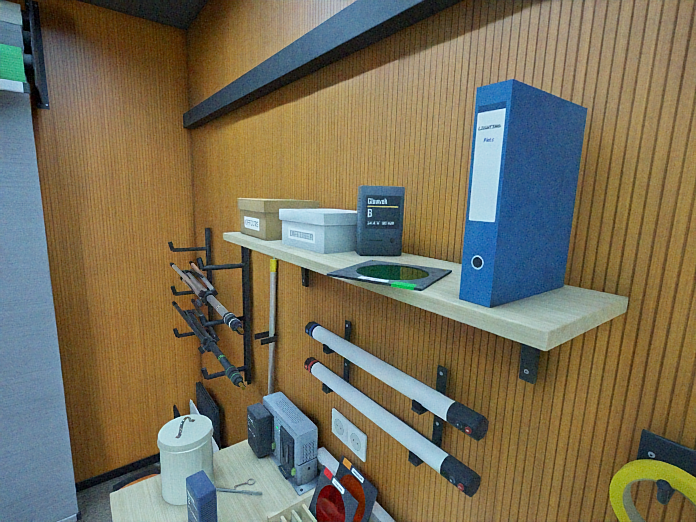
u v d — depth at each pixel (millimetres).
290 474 1178
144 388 2345
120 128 2052
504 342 680
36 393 1781
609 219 530
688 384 475
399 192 763
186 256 2373
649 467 455
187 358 2480
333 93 1045
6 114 1567
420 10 727
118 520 1027
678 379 482
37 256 1703
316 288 1210
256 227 1031
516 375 666
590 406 571
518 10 609
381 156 906
